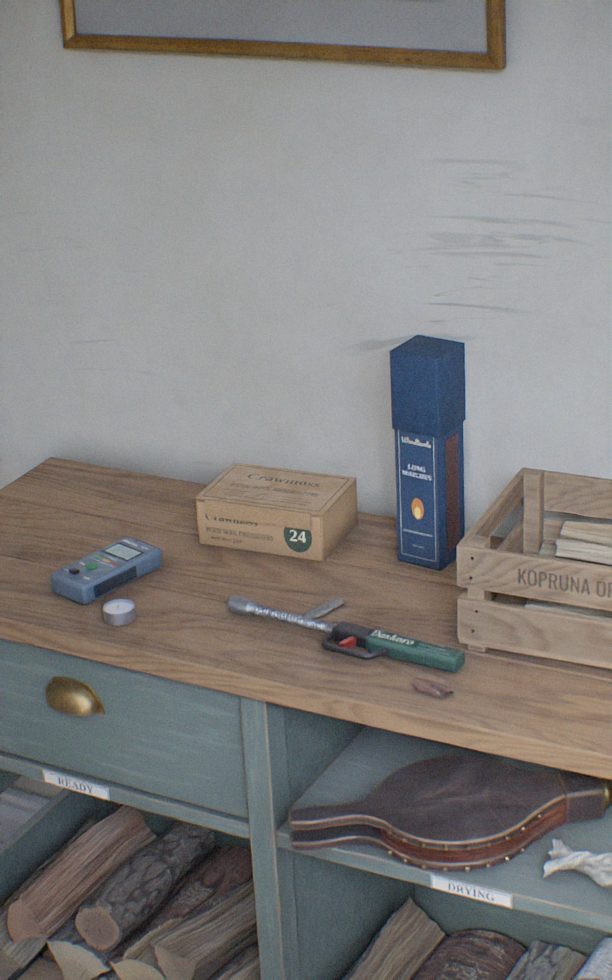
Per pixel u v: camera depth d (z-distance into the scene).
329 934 2.363
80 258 2.509
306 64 2.231
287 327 2.393
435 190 2.216
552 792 2.122
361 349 2.353
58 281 2.543
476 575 2.024
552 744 1.885
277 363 2.422
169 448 2.563
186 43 2.274
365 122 2.224
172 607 2.201
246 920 2.498
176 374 2.508
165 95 2.343
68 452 2.654
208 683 2.075
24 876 2.661
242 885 2.587
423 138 2.196
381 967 2.429
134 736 2.206
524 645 2.033
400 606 2.178
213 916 2.512
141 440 2.581
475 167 2.178
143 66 2.342
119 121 2.392
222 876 2.644
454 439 2.218
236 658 2.080
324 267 2.332
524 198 2.164
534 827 2.099
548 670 2.022
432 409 2.171
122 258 2.476
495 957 2.456
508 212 2.181
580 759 1.874
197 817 2.201
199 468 2.552
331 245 2.314
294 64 2.238
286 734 2.154
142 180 2.411
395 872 2.085
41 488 2.543
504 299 2.229
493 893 2.027
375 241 2.282
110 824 2.682
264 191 2.330
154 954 2.425
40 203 2.505
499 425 2.300
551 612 2.007
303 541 2.294
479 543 2.016
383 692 1.996
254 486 2.356
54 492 2.529
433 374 2.152
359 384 2.375
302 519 2.279
